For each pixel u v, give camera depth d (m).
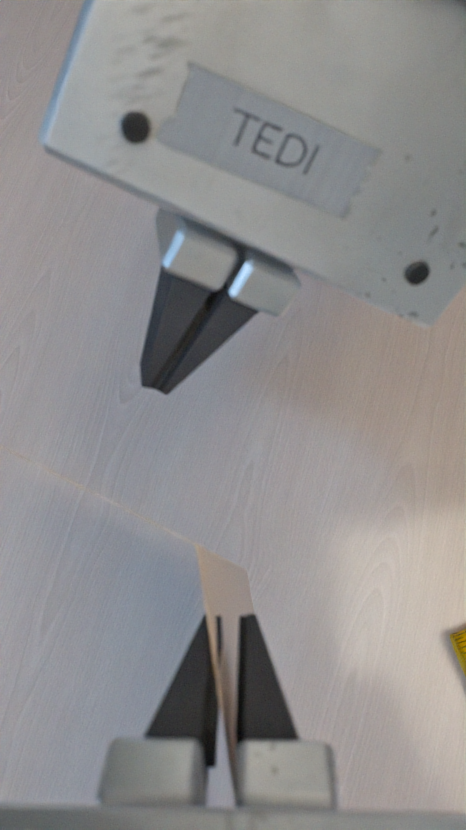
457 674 0.370
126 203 0.497
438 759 0.358
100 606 0.404
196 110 0.119
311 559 0.399
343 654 0.380
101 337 0.463
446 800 0.351
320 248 0.142
